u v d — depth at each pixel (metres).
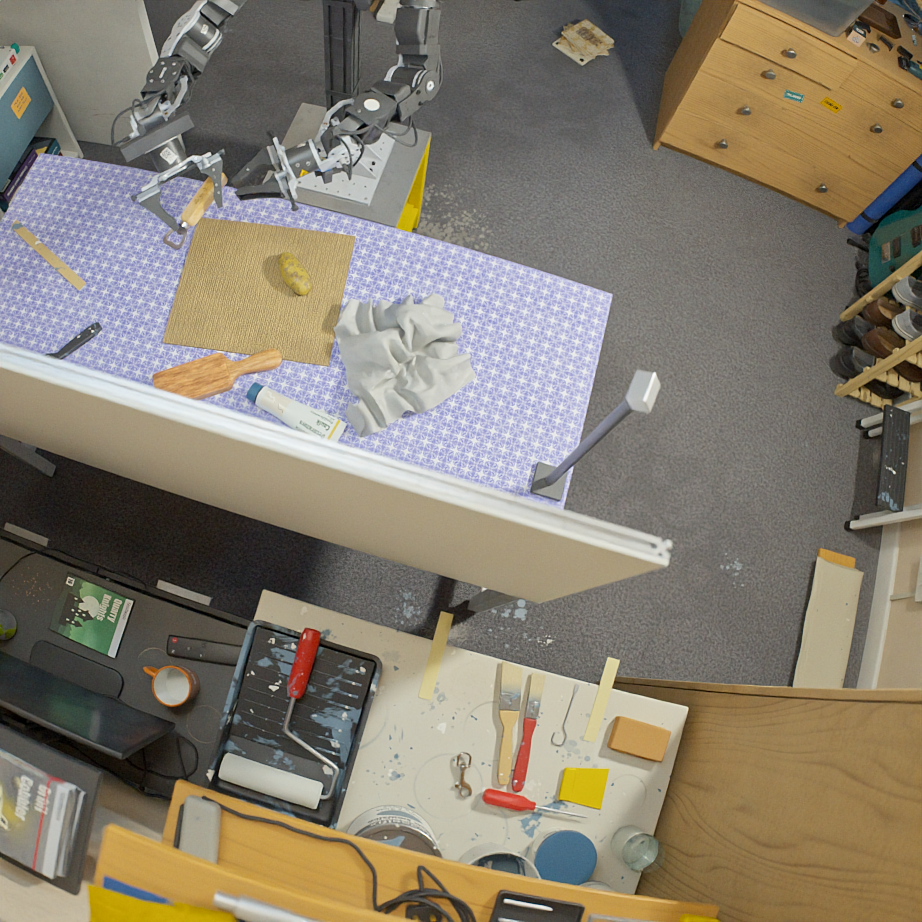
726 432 2.281
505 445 1.428
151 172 1.492
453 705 1.333
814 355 2.381
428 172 2.386
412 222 2.186
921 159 2.014
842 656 2.128
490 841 1.282
